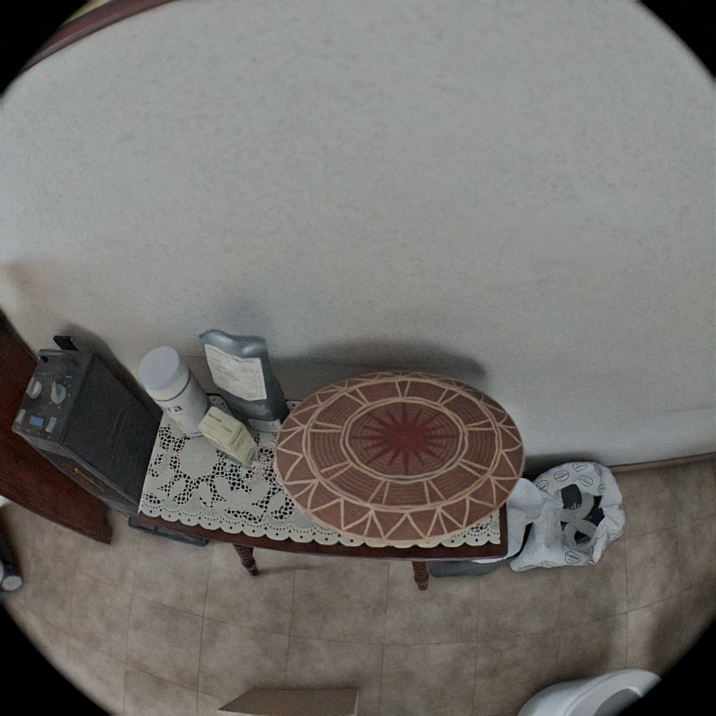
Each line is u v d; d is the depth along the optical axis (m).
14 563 0.962
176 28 0.276
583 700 0.561
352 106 0.369
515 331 0.659
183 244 0.541
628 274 0.519
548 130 0.363
